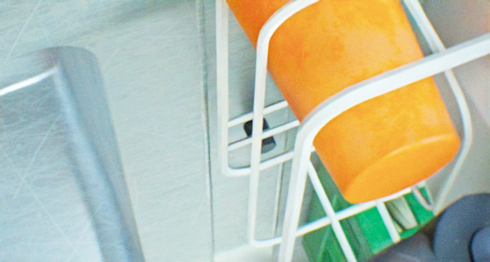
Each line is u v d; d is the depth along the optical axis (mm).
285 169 696
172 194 660
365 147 381
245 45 531
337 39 394
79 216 820
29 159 843
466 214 119
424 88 390
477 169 447
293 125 591
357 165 383
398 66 390
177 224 708
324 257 793
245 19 423
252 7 416
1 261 806
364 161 381
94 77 560
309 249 820
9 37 447
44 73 871
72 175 835
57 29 455
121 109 539
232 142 588
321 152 400
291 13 377
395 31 398
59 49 843
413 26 585
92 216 819
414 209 663
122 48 489
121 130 559
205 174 652
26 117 860
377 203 601
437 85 473
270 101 598
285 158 616
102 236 811
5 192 831
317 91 395
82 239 812
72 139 845
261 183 701
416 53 400
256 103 431
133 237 773
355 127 384
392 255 117
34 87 871
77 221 818
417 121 381
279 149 663
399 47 395
